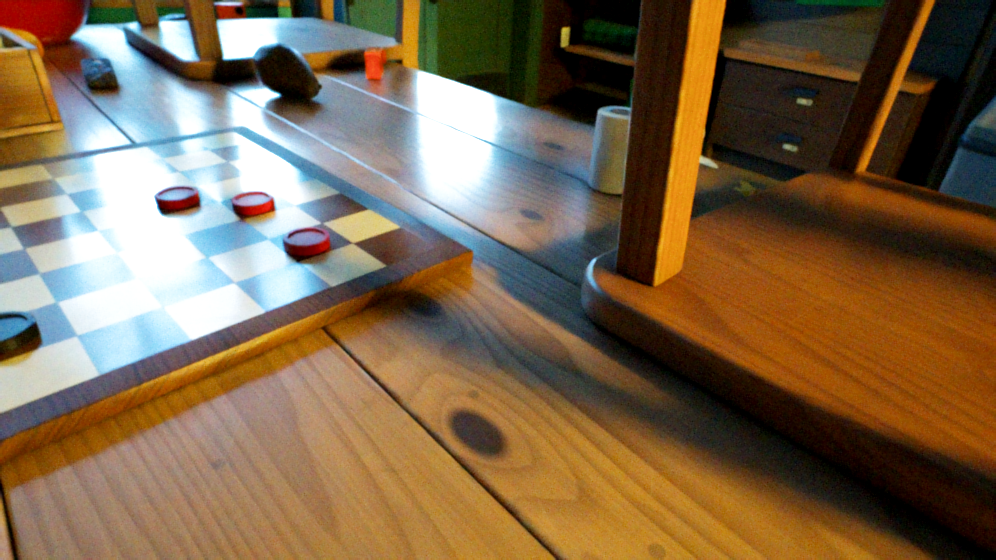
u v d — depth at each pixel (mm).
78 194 462
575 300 393
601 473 267
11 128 598
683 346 318
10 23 932
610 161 547
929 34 2443
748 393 297
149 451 262
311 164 551
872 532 248
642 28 301
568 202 539
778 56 2618
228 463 259
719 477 269
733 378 301
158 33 1009
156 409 284
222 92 803
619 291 353
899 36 521
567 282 413
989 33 2319
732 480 268
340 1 2222
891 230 457
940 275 396
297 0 2475
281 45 774
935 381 295
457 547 230
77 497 239
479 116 776
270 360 321
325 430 279
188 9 823
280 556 222
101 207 444
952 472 243
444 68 3371
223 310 338
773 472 273
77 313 327
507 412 297
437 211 505
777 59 2578
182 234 415
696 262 391
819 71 2468
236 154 561
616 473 267
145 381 284
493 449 275
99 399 271
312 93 777
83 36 1091
